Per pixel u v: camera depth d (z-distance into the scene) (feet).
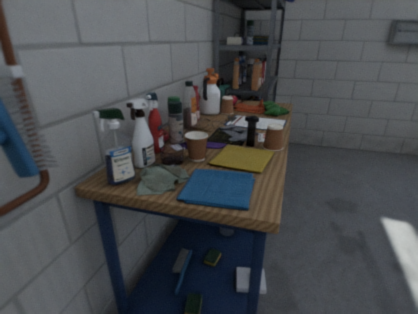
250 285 2.886
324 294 4.860
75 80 2.806
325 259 5.639
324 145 11.544
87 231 3.295
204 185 2.859
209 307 3.946
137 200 2.692
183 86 5.573
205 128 4.780
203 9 6.119
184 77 5.570
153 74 4.333
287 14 9.951
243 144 4.067
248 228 2.445
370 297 4.793
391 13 9.078
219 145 3.978
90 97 3.045
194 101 4.608
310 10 9.702
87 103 3.012
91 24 2.917
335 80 10.406
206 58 6.757
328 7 9.514
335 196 7.899
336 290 4.938
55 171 2.708
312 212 7.165
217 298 4.085
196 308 3.823
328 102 10.797
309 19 9.827
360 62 9.925
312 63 10.384
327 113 10.983
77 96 2.859
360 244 6.055
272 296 4.821
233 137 4.286
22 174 1.800
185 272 4.535
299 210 7.245
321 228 6.563
